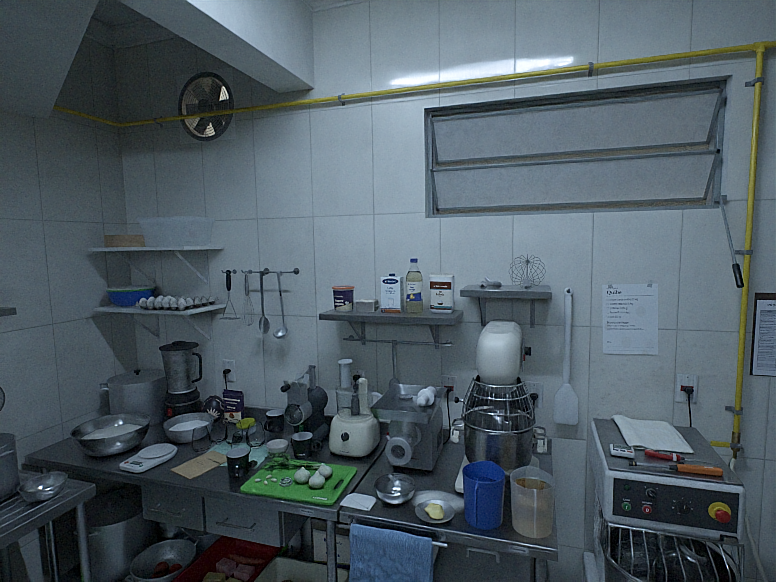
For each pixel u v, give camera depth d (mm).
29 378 2183
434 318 1934
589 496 2049
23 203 2146
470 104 2049
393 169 2168
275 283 2427
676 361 1887
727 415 1851
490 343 1644
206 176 2489
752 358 1802
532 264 1951
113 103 2592
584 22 1862
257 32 1783
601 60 1857
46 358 2258
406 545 1506
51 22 1264
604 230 1919
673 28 1772
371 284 2262
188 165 2517
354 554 1568
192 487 1838
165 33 2448
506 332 1692
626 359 1944
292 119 2299
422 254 2167
